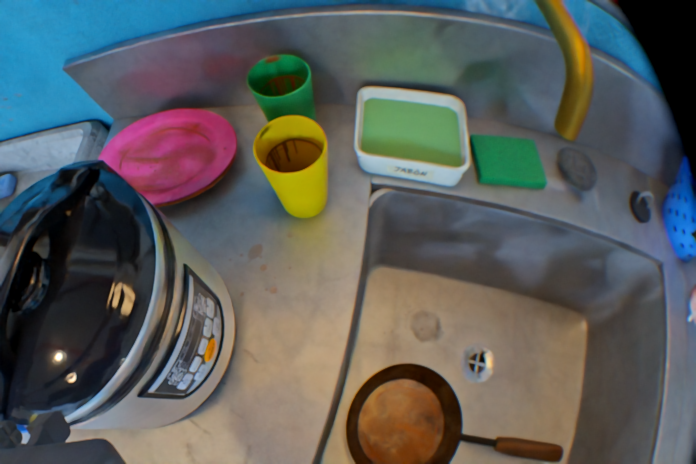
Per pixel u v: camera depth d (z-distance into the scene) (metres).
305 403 0.372
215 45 0.397
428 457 0.439
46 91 0.652
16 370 0.306
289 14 0.304
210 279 0.358
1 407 0.305
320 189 0.355
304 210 0.393
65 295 0.292
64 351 0.280
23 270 0.298
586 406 0.249
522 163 0.231
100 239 0.285
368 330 0.552
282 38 0.341
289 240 0.423
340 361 0.359
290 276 0.414
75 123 0.751
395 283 0.535
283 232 0.429
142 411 0.329
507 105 0.228
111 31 0.450
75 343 0.275
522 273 0.333
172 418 0.399
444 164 0.288
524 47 0.146
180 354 0.302
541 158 0.220
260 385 0.408
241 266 0.454
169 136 0.562
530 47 0.140
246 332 0.432
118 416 0.313
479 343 0.422
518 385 0.363
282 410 0.386
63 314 0.289
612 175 0.137
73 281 0.291
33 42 0.510
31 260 0.311
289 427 0.376
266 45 0.364
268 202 0.449
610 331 0.208
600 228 0.162
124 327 0.258
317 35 0.312
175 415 0.393
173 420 0.411
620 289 0.177
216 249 0.481
